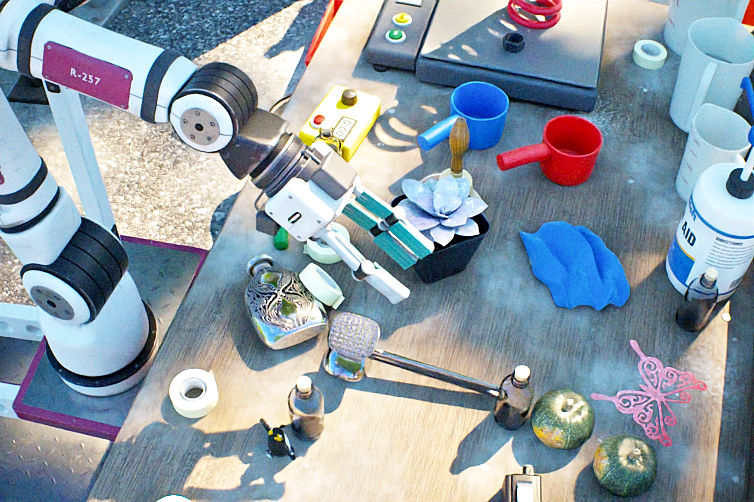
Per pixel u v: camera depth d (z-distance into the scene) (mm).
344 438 1034
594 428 1045
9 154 1001
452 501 988
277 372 1087
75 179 1310
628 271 1191
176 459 1012
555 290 1155
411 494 992
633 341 1121
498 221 1241
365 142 1331
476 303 1155
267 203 883
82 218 1153
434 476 1006
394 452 1024
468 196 1151
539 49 1378
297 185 859
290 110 1371
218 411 1053
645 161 1319
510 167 1230
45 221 1067
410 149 1323
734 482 1000
